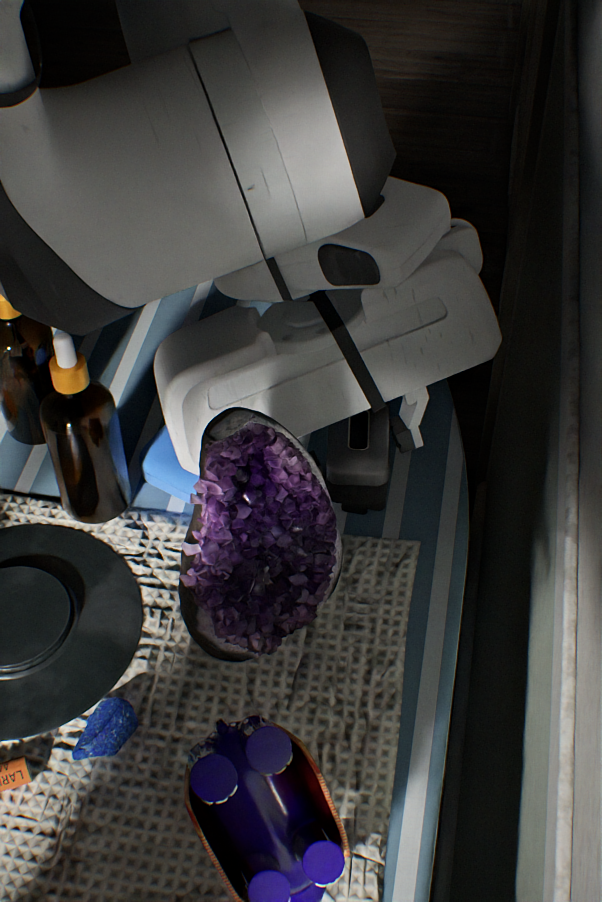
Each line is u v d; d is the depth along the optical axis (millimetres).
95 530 675
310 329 597
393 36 2946
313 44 421
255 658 613
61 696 594
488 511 1558
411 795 557
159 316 815
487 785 928
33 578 636
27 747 576
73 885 525
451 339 624
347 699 594
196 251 439
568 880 428
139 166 417
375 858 533
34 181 393
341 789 558
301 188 430
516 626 847
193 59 457
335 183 432
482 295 615
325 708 590
